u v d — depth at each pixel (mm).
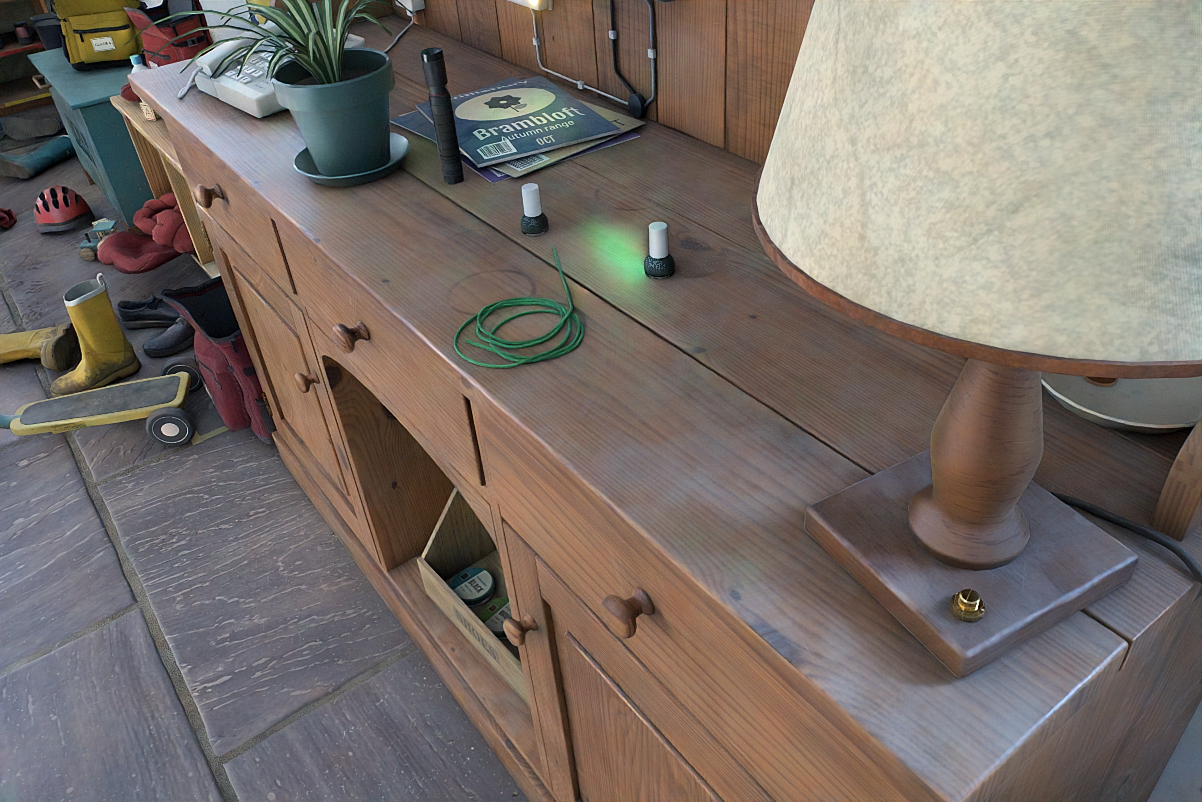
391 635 1663
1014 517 553
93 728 1552
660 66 1156
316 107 1050
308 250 1045
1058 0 302
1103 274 327
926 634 529
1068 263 329
